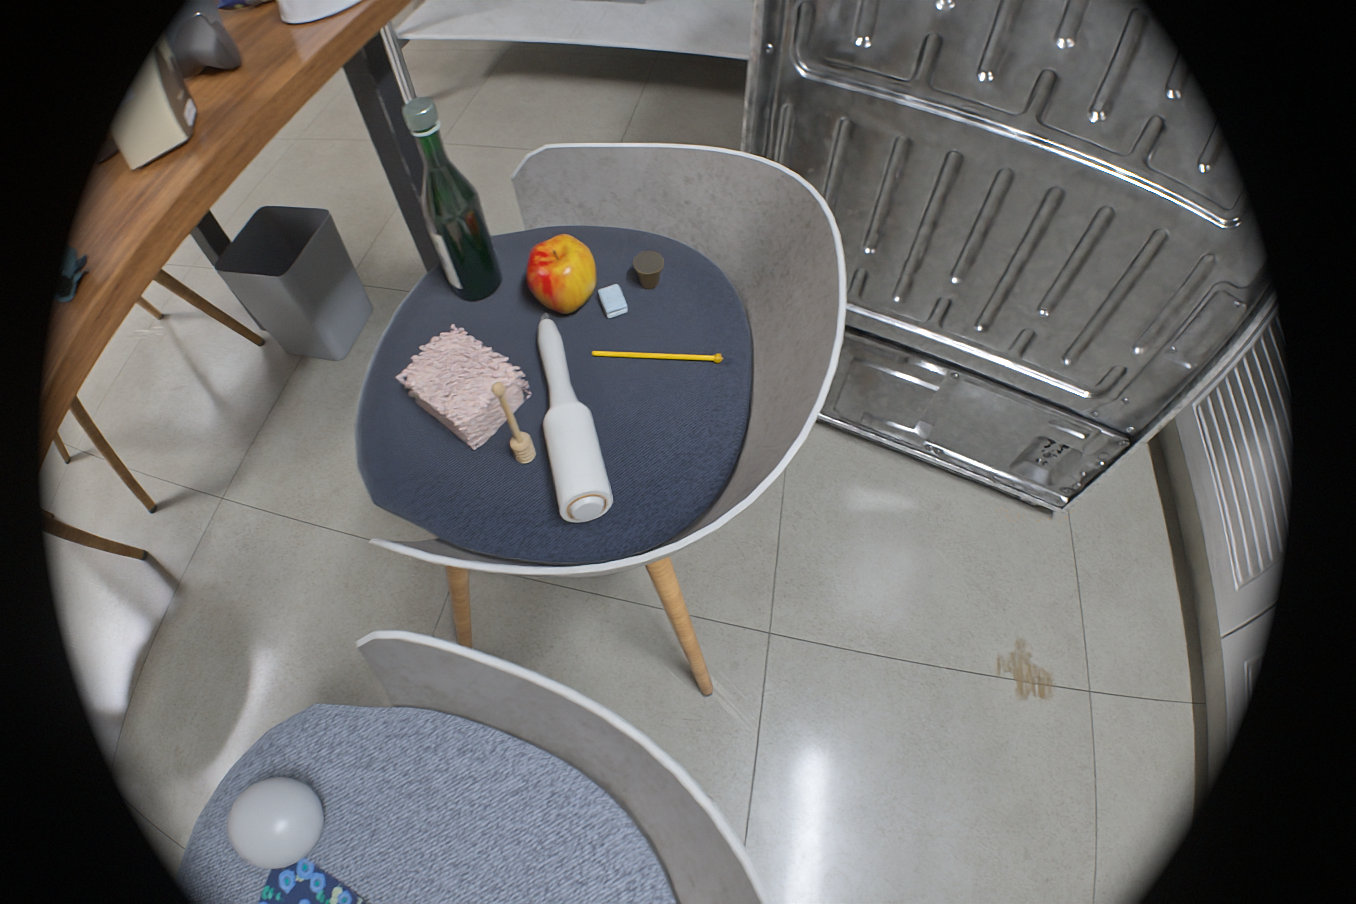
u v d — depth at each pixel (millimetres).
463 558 510
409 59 2024
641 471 554
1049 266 691
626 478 551
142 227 399
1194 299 616
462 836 403
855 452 1138
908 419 1013
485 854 397
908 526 1057
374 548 1053
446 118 1786
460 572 746
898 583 1003
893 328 890
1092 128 546
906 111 633
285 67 518
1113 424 838
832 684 922
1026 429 925
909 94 626
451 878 388
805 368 494
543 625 979
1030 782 831
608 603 996
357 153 1711
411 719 446
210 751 865
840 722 893
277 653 954
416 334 648
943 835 803
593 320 653
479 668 401
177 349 1324
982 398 921
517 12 1683
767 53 665
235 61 516
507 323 653
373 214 1548
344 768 425
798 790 845
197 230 1058
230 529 1074
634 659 949
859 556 1030
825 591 1000
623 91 1831
